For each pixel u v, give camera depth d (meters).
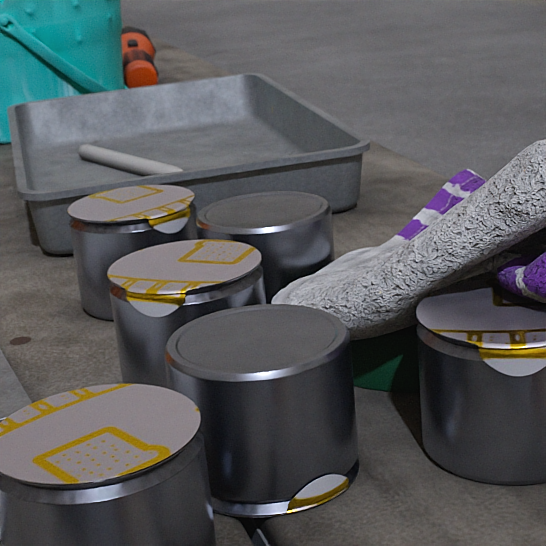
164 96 0.910
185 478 0.309
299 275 0.496
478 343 0.351
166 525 0.305
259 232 0.486
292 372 0.347
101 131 0.905
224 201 0.532
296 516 0.360
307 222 0.492
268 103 0.878
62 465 0.303
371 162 0.776
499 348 0.348
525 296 0.371
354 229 0.637
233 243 0.469
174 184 0.634
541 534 0.338
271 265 0.491
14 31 0.906
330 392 0.357
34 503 0.298
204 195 0.641
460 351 0.357
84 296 0.544
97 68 0.963
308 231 0.493
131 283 0.434
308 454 0.357
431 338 0.368
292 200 0.525
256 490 0.358
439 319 0.372
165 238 0.526
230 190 0.643
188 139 0.879
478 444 0.363
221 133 0.888
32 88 0.932
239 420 0.351
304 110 0.778
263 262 0.490
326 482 0.363
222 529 0.358
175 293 0.422
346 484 0.371
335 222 0.653
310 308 0.392
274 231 0.486
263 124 0.891
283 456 0.354
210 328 0.385
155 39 1.494
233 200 0.534
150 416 0.326
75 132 0.900
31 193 0.617
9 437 0.321
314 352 0.358
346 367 0.364
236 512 0.363
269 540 0.362
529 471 0.361
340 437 0.365
